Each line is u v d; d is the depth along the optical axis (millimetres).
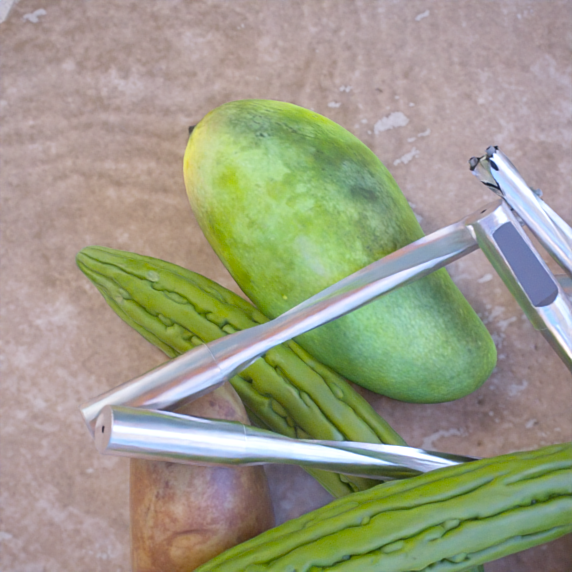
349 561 367
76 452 449
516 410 455
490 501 386
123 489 447
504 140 477
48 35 483
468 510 383
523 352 459
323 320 394
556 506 396
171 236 467
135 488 395
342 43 484
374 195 422
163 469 385
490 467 395
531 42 485
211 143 420
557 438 453
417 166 474
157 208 469
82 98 478
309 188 411
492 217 395
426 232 468
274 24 485
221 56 482
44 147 474
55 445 450
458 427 453
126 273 427
